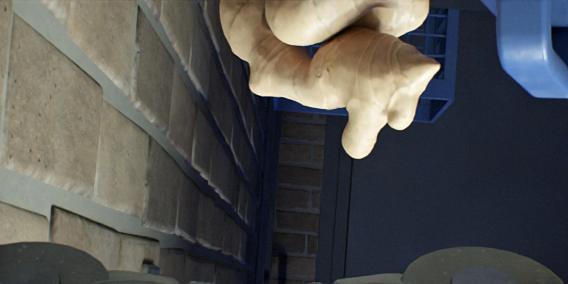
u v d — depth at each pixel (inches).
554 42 24.83
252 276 108.41
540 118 163.50
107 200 29.18
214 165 58.89
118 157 30.30
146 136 34.88
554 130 163.32
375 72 25.50
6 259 4.92
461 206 162.64
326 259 161.95
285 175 162.87
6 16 18.47
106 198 29.01
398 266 162.08
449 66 93.46
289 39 26.54
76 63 24.63
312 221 162.26
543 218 162.29
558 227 162.15
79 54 24.87
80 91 24.72
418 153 163.39
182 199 45.58
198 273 54.42
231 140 69.73
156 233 39.46
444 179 163.01
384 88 25.46
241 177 83.59
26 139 20.59
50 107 22.18
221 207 66.33
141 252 35.17
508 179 162.85
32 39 20.51
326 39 26.59
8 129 19.40
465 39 164.66
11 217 19.89
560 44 24.77
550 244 161.96
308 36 26.32
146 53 33.47
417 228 162.48
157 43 35.50
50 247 5.01
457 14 93.82
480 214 162.50
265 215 147.19
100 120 27.14
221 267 68.35
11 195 20.07
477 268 4.93
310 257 161.97
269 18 26.74
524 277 4.93
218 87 58.33
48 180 22.64
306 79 26.86
